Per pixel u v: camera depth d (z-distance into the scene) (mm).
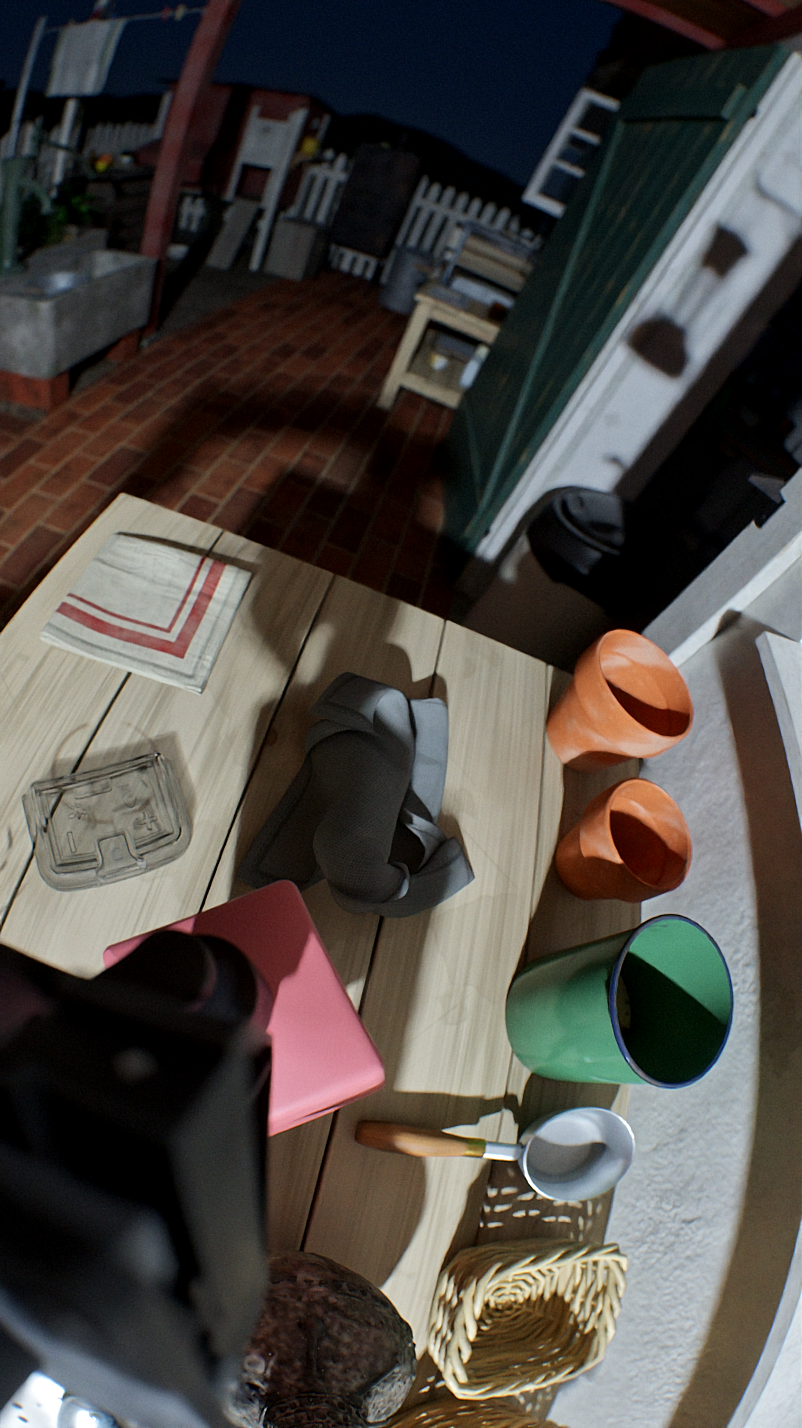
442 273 2227
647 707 465
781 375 3227
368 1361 107
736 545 451
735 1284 143
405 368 2117
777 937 286
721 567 466
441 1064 301
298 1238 209
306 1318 123
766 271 781
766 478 385
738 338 932
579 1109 272
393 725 379
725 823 381
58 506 1370
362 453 2017
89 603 382
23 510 1316
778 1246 143
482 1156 250
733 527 1616
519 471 1370
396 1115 274
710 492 1516
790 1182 170
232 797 355
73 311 1337
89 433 1583
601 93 1951
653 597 2019
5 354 1336
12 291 1265
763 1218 167
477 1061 309
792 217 653
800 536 367
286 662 430
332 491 1816
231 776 363
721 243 772
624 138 956
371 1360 108
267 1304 128
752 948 302
